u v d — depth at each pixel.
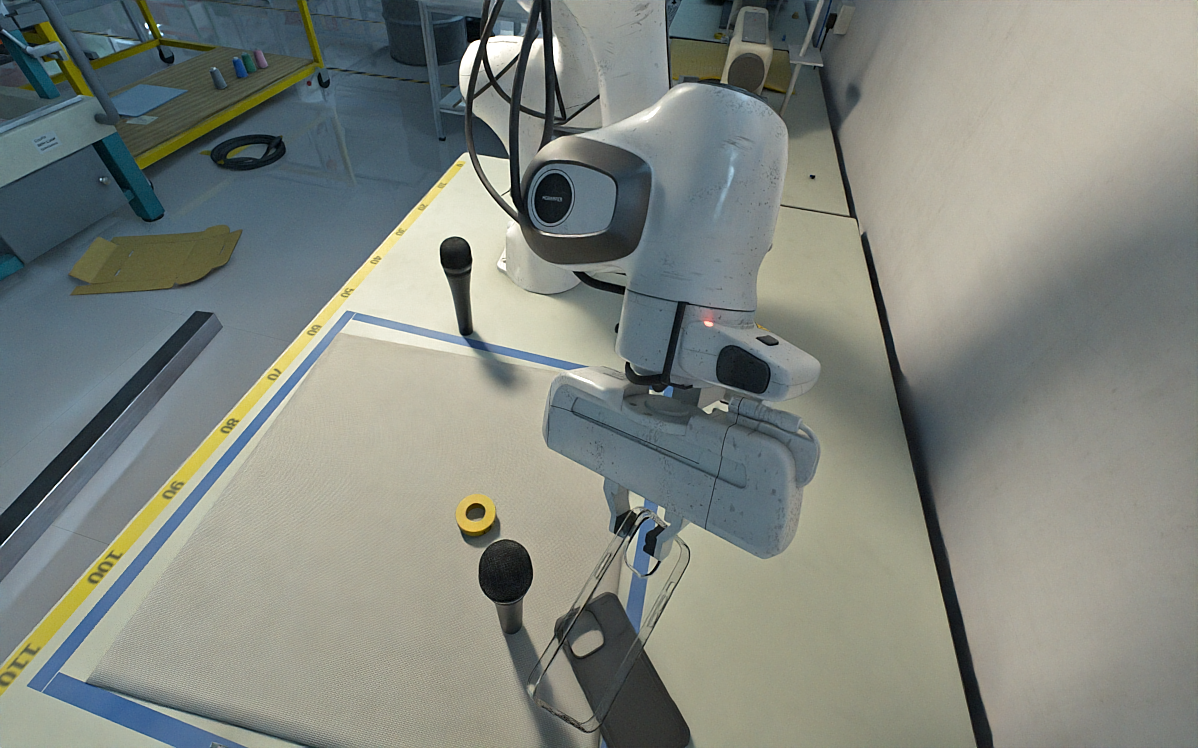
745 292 0.314
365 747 0.468
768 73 1.797
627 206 0.311
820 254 1.033
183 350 1.767
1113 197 0.518
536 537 0.610
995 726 0.513
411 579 0.572
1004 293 0.647
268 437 0.691
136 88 2.977
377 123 3.211
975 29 0.871
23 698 0.486
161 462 1.542
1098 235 0.525
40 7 1.965
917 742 0.487
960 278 0.748
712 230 0.296
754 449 0.309
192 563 0.575
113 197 2.200
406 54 3.896
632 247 0.320
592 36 0.418
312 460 0.669
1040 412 0.547
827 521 0.638
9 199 1.859
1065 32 0.645
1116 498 0.444
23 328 1.899
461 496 0.642
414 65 3.932
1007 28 0.776
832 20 1.731
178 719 0.479
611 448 0.380
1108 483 0.454
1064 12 0.656
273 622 0.537
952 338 0.734
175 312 1.986
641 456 0.363
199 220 2.417
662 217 0.308
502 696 0.499
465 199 1.128
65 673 0.501
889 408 0.766
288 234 2.366
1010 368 0.606
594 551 0.600
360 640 0.528
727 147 0.287
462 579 0.573
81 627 0.528
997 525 0.571
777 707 0.503
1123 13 0.559
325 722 0.480
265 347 1.877
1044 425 0.538
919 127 1.000
